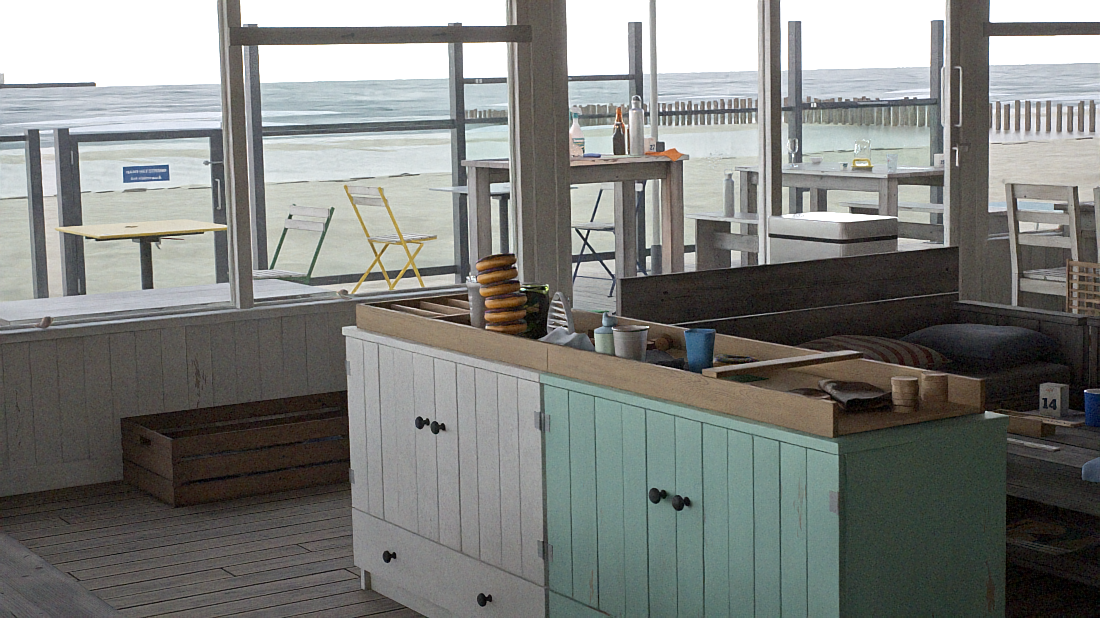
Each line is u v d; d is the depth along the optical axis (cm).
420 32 722.8
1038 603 493.2
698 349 403.8
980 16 886.5
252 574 540.6
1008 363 585.2
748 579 364.9
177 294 735.4
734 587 369.1
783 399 353.5
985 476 359.7
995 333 590.8
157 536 589.0
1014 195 862.0
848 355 389.7
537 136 757.4
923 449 349.9
